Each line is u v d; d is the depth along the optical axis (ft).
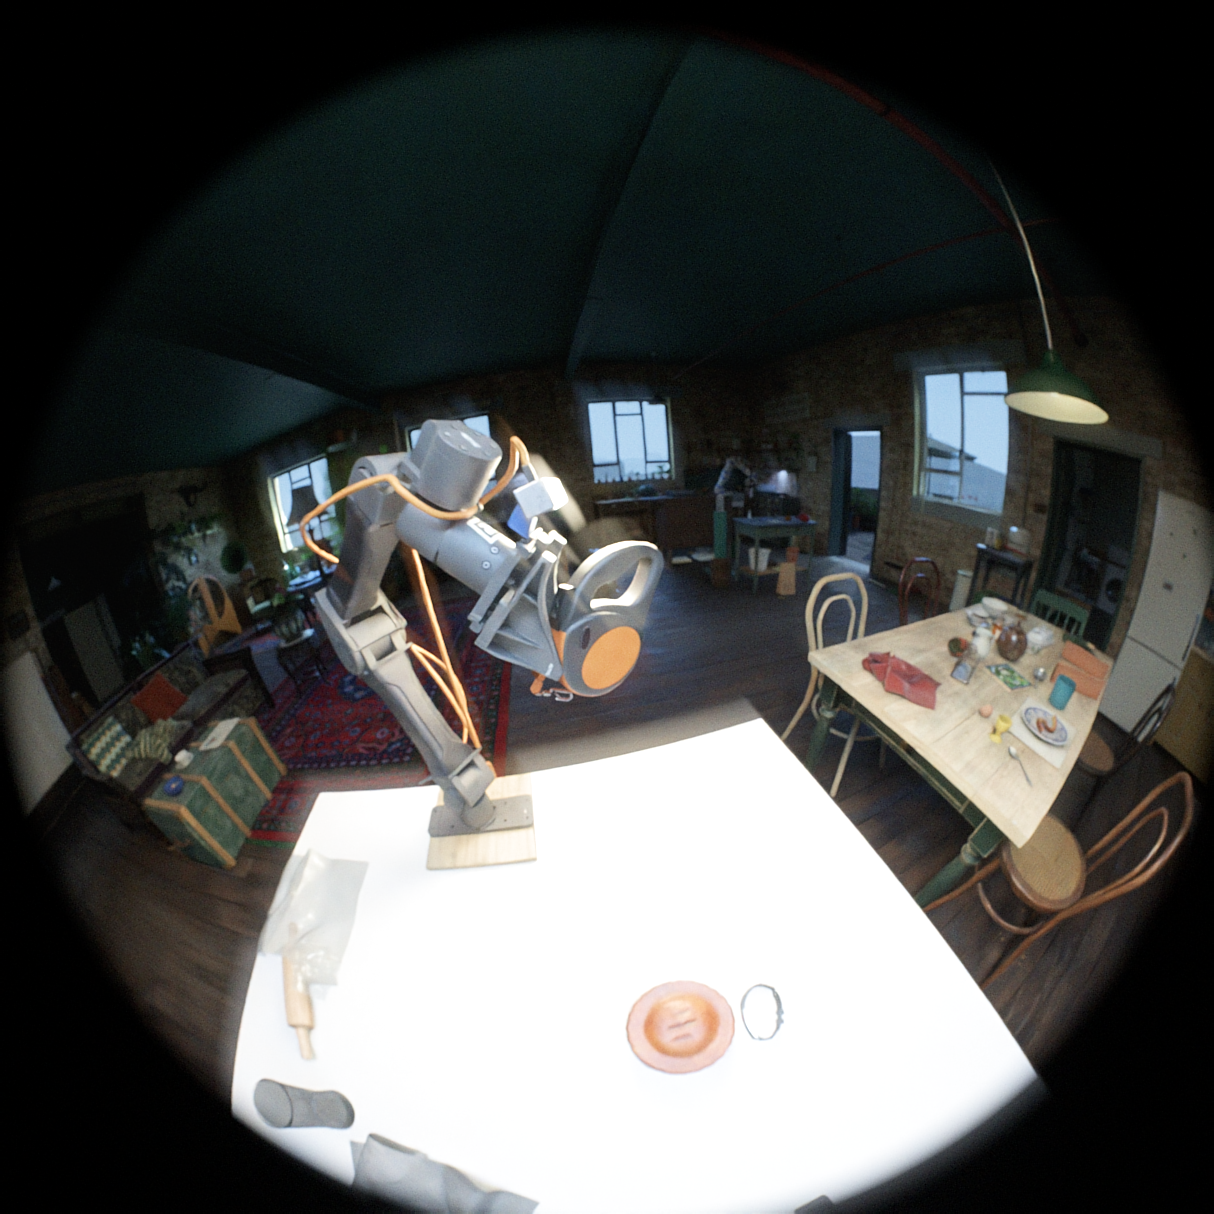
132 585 6.531
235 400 7.162
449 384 15.782
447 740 1.518
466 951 1.097
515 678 8.242
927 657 3.020
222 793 3.231
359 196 2.052
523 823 1.740
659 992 0.865
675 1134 0.345
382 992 0.815
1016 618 3.466
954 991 0.491
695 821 1.751
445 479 0.766
